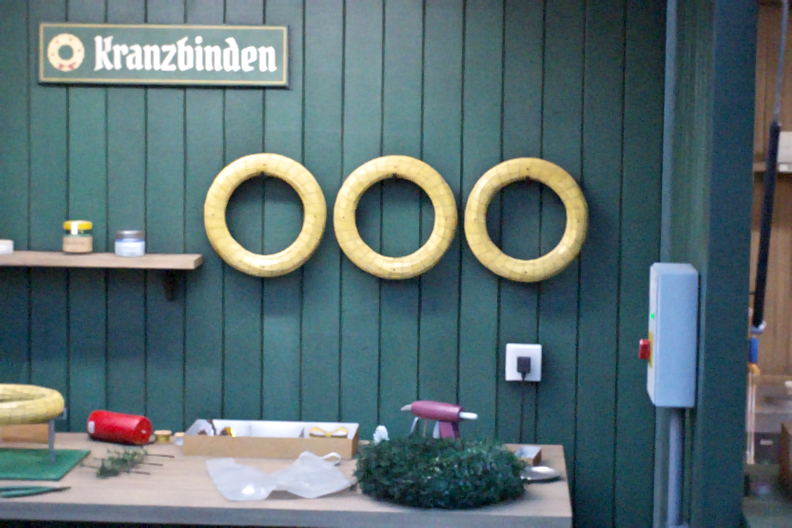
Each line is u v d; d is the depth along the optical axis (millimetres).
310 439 4521
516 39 4695
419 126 4730
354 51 4722
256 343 4807
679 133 4485
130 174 4786
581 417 4774
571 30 4683
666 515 4645
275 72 4717
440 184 4670
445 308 4769
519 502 4093
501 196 4738
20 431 4676
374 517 3999
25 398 4483
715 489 3791
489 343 4771
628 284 4735
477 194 4664
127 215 4796
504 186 4731
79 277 4819
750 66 3707
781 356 6038
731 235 3741
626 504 4788
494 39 4698
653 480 4780
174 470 4374
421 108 4727
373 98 4731
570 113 4703
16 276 4829
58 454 4498
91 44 4739
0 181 4808
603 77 4690
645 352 4026
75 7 4754
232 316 4805
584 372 4763
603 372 4760
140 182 4786
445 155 4733
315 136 4749
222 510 4018
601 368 4760
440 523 3992
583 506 4796
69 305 4828
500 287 4758
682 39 4454
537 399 4780
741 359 3763
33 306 4834
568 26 4683
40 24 4742
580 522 4800
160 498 4085
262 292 4798
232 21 4733
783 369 6041
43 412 4308
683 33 4431
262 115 4752
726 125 3721
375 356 4792
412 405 4480
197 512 4022
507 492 4091
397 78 4722
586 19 4681
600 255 4733
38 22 4743
